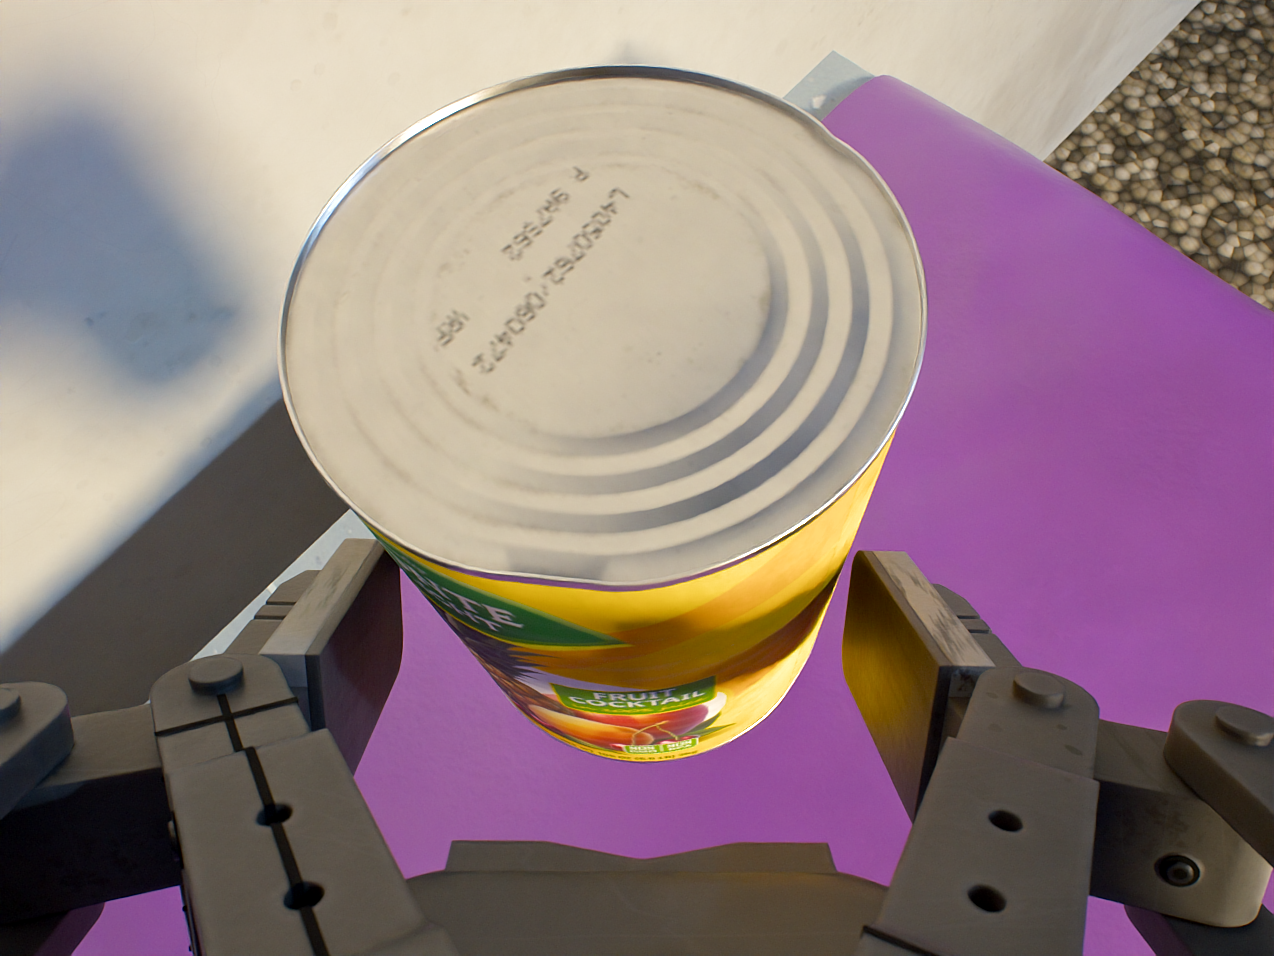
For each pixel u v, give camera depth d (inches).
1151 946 3.67
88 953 11.00
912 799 4.28
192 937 2.99
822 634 10.87
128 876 3.42
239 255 14.14
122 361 13.88
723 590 3.78
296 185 14.05
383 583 4.93
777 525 3.60
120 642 18.22
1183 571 10.42
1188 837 3.47
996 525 10.97
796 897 2.64
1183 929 3.54
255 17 11.86
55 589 15.99
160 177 12.37
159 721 3.27
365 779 11.16
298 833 2.47
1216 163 43.34
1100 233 11.84
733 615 4.15
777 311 4.06
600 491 3.71
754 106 4.65
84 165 11.53
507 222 4.36
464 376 3.97
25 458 13.77
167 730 3.21
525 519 3.66
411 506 3.70
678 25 18.09
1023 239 11.90
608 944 2.45
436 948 2.01
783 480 3.68
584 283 4.17
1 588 15.10
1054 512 10.89
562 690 5.14
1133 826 3.52
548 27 15.64
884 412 3.80
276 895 2.26
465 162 4.58
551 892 2.62
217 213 13.37
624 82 4.77
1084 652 10.35
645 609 3.74
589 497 3.70
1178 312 11.23
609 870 2.77
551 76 4.81
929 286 12.00
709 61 19.61
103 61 10.89
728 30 19.37
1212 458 10.64
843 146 4.45
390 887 2.30
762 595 4.12
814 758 10.43
